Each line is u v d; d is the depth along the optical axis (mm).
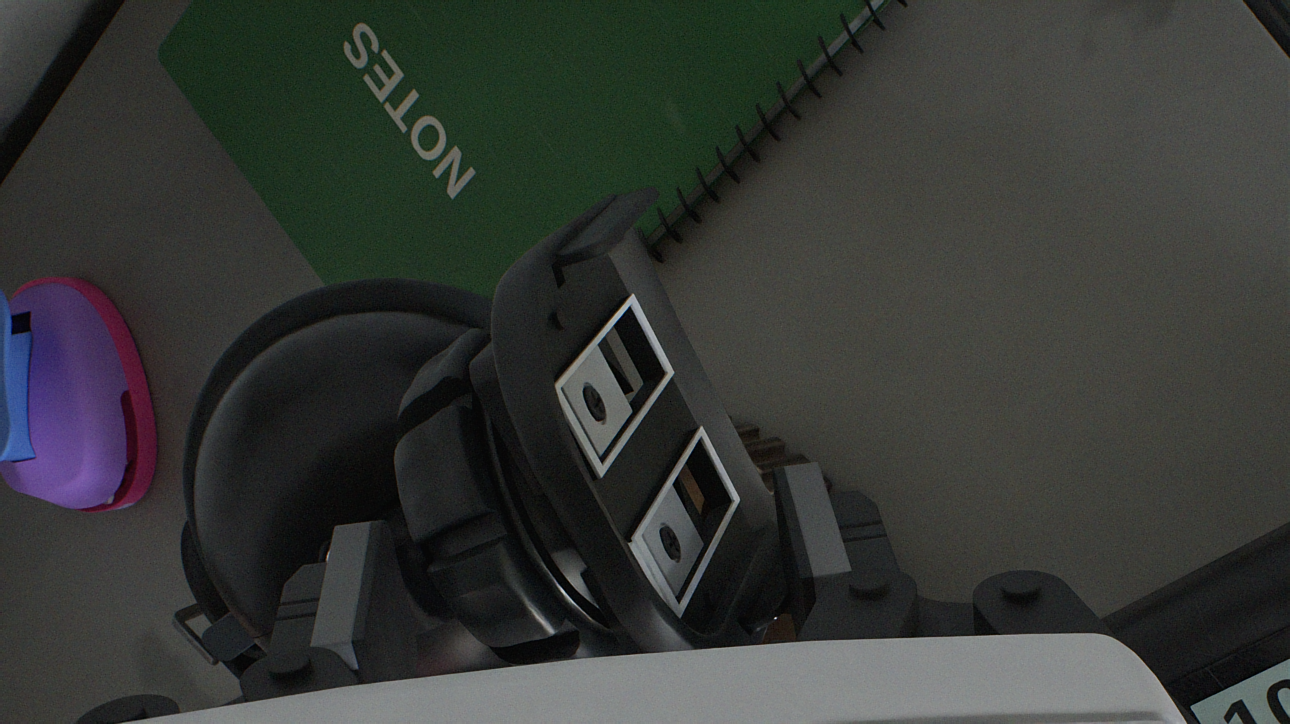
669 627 237
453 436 234
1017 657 68
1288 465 480
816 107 508
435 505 235
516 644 249
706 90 506
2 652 666
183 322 604
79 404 594
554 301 238
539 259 236
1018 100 486
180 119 587
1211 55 466
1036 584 220
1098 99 479
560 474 227
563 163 527
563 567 241
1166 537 497
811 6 490
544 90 524
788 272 521
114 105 595
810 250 517
